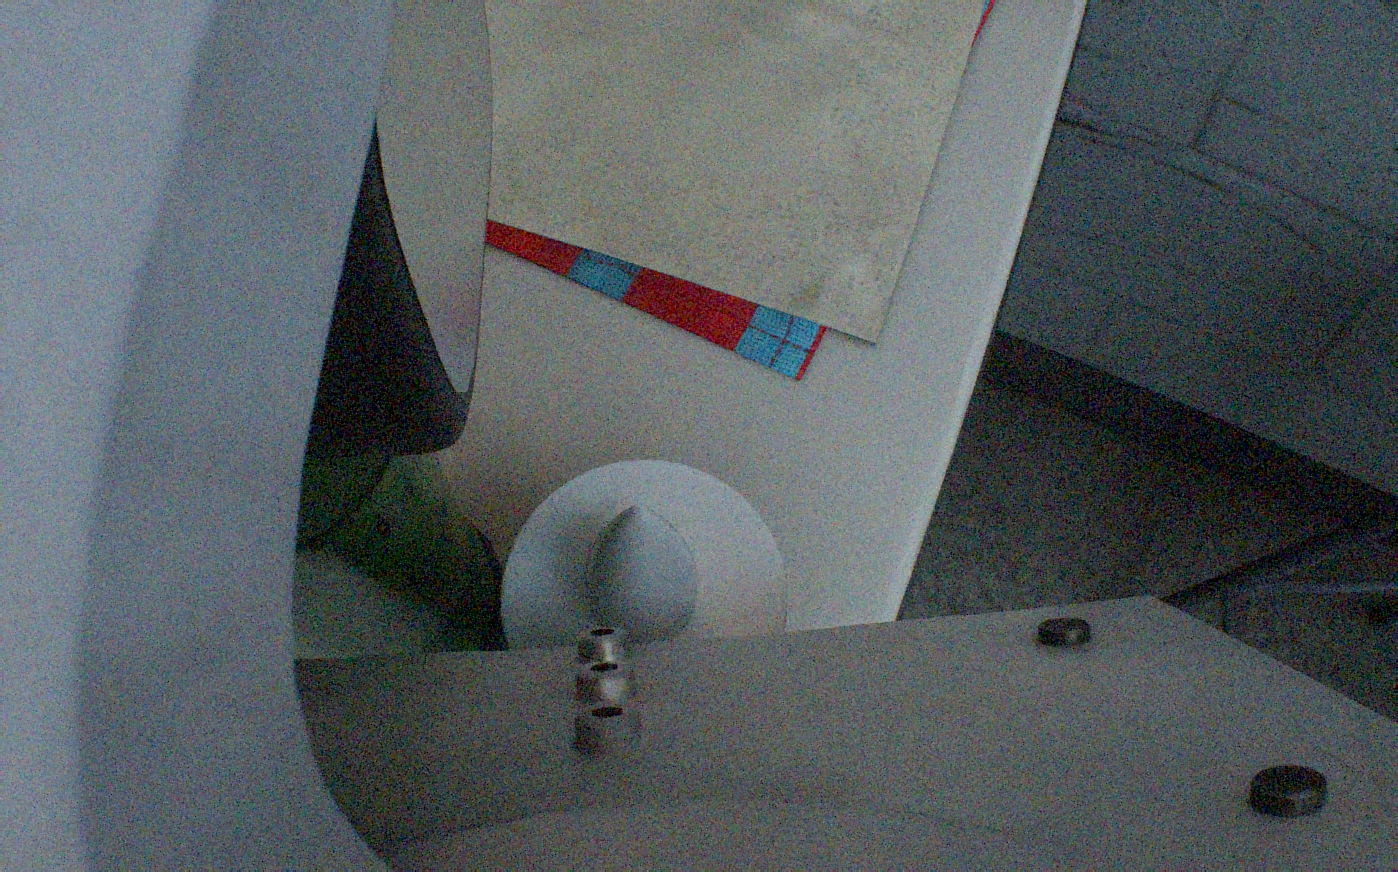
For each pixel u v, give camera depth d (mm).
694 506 181
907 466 249
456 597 186
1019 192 283
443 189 92
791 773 91
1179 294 1037
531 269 270
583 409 254
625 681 114
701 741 100
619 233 272
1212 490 1242
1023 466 1251
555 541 178
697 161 282
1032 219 1042
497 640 209
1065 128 927
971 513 1227
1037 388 1263
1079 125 915
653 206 275
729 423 253
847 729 101
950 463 254
